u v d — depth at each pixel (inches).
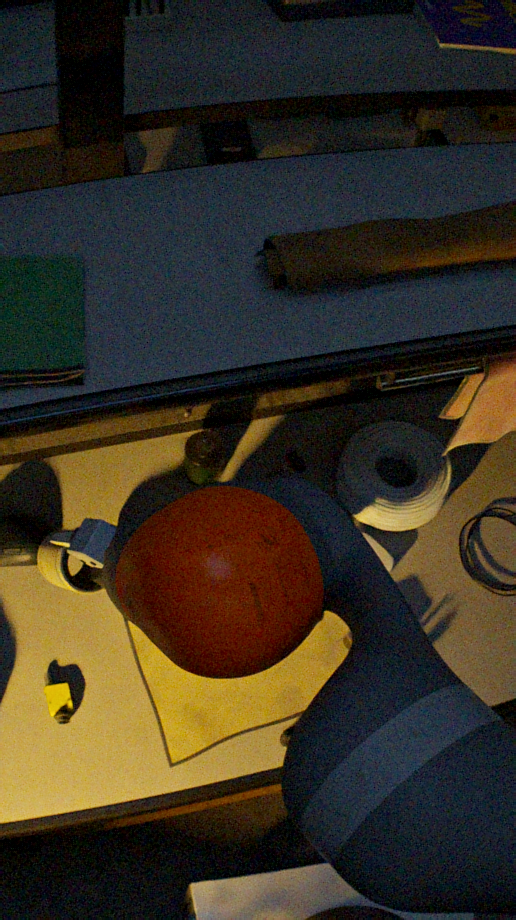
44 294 33.37
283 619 22.26
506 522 54.31
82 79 36.00
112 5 33.13
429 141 120.12
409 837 17.47
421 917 43.72
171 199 37.14
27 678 46.37
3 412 30.96
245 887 43.99
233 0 47.48
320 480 54.57
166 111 41.36
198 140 69.65
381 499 51.74
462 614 50.86
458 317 35.30
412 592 51.31
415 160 40.13
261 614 21.76
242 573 21.67
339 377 33.86
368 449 53.37
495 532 53.87
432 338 34.59
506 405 40.95
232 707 46.74
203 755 45.26
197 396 32.42
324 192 38.27
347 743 18.76
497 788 17.58
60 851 68.85
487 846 17.09
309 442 55.89
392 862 17.57
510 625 50.75
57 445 52.61
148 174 37.84
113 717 45.82
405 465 55.72
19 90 41.44
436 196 38.95
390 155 40.12
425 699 19.23
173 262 35.27
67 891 67.04
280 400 55.75
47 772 43.81
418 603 50.99
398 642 21.02
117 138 39.47
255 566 21.90
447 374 37.75
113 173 41.25
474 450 56.82
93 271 34.66
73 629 48.14
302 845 71.35
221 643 21.65
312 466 55.02
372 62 45.28
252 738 46.01
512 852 16.99
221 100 42.11
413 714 18.88
